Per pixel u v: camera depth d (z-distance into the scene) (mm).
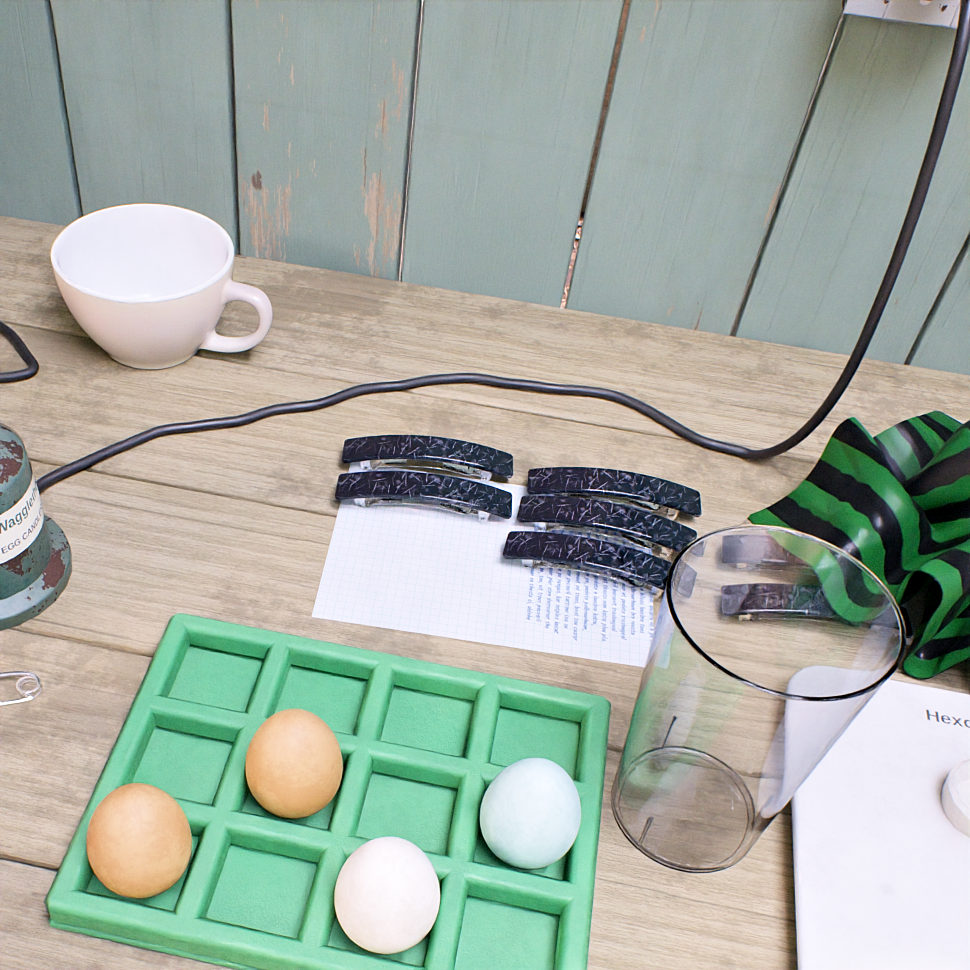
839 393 618
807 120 671
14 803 502
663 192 710
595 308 780
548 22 650
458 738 534
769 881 497
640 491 634
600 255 750
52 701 540
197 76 717
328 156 739
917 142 657
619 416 707
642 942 475
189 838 457
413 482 627
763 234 718
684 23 636
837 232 706
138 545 611
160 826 438
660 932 478
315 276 792
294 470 657
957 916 471
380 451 646
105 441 665
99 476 645
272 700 526
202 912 456
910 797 509
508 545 609
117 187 788
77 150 773
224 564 605
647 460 680
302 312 762
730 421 710
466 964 460
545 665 571
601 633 587
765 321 761
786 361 755
